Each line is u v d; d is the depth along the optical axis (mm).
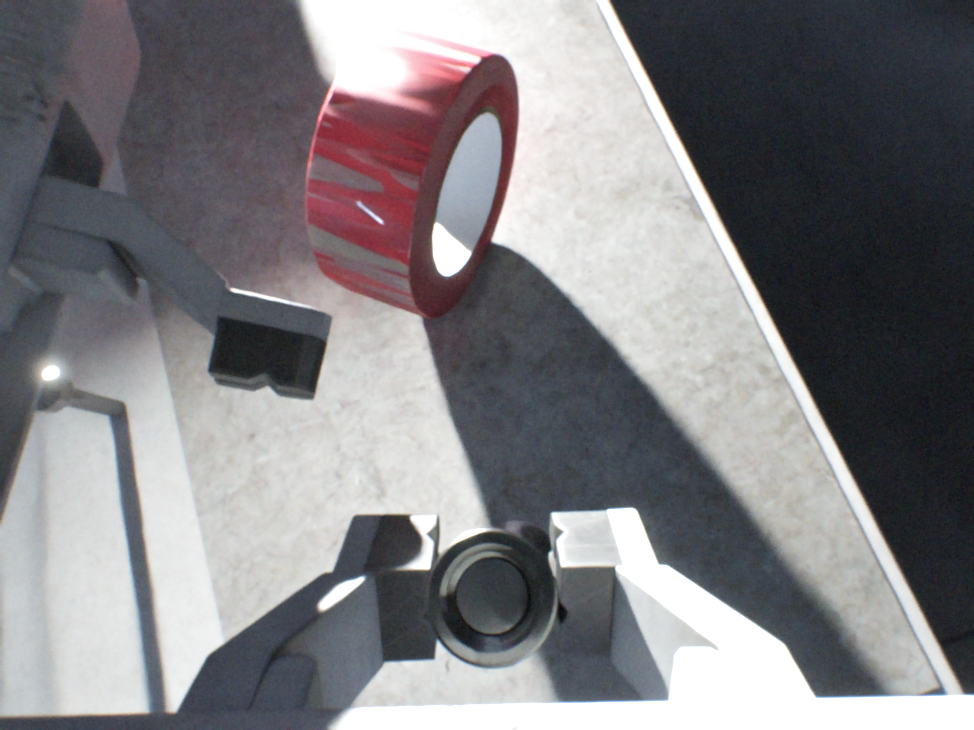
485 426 328
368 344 346
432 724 58
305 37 402
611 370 328
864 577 291
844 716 58
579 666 295
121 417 352
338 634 86
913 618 286
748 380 319
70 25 95
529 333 338
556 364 332
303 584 318
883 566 292
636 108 364
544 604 82
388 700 300
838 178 1121
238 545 327
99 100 109
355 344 347
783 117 1161
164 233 100
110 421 352
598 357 330
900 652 282
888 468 994
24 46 91
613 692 291
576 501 314
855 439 1010
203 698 69
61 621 327
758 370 320
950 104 1132
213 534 329
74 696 317
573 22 383
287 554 323
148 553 331
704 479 310
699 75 1202
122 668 318
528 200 357
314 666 73
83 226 96
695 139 1170
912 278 1063
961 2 1180
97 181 118
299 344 106
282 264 364
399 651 97
